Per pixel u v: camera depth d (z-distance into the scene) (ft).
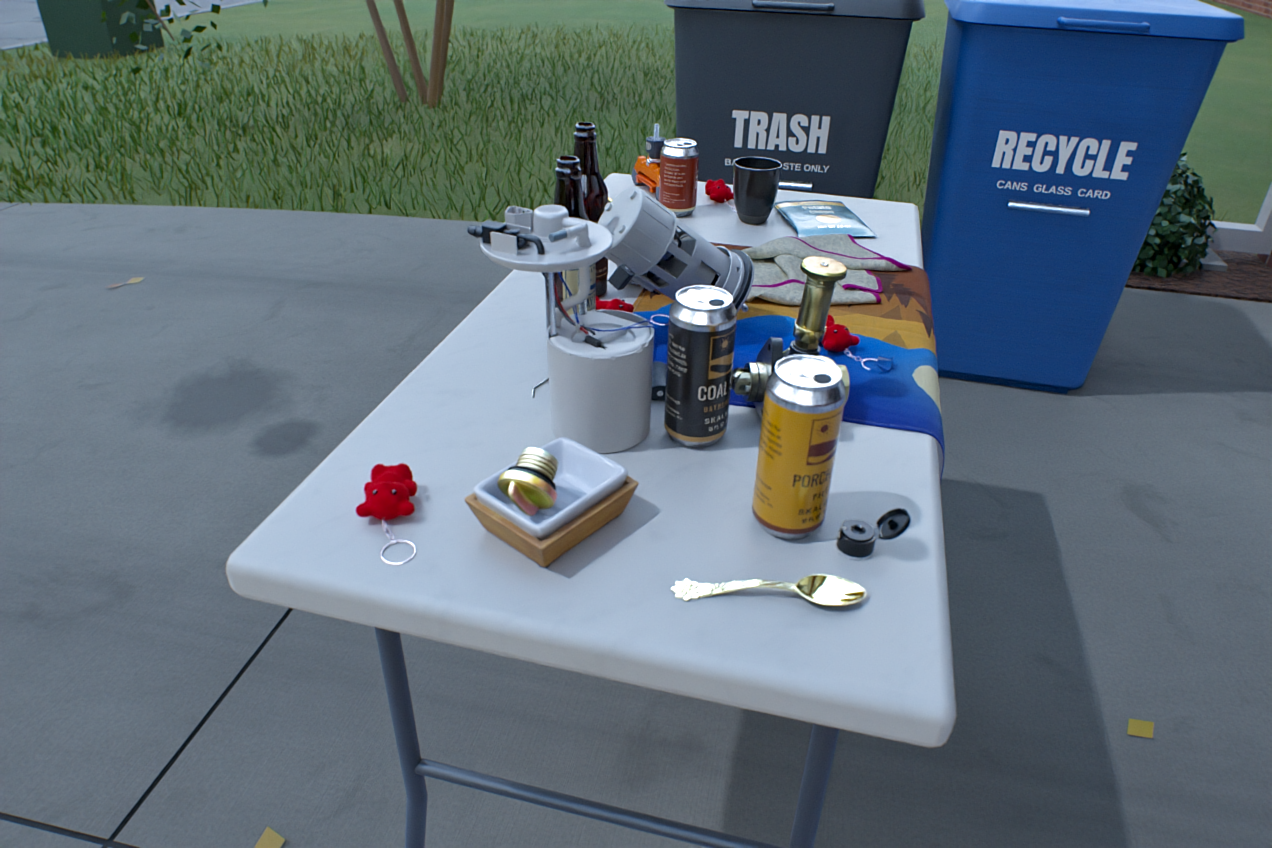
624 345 2.785
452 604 2.287
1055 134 7.026
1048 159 7.143
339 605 2.356
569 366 2.747
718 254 3.499
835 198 5.351
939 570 2.454
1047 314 7.861
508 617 2.255
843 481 2.800
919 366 3.476
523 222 2.790
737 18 7.011
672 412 2.890
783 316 3.846
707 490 2.740
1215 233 11.242
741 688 2.131
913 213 5.150
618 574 2.397
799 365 2.394
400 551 2.453
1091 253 7.468
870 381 3.355
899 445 2.989
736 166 4.737
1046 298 7.783
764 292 3.916
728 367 2.806
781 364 2.401
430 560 2.424
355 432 2.977
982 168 7.315
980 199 7.458
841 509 2.673
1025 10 6.558
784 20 6.962
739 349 3.559
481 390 3.234
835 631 2.233
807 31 6.980
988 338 8.130
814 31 6.971
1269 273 11.139
